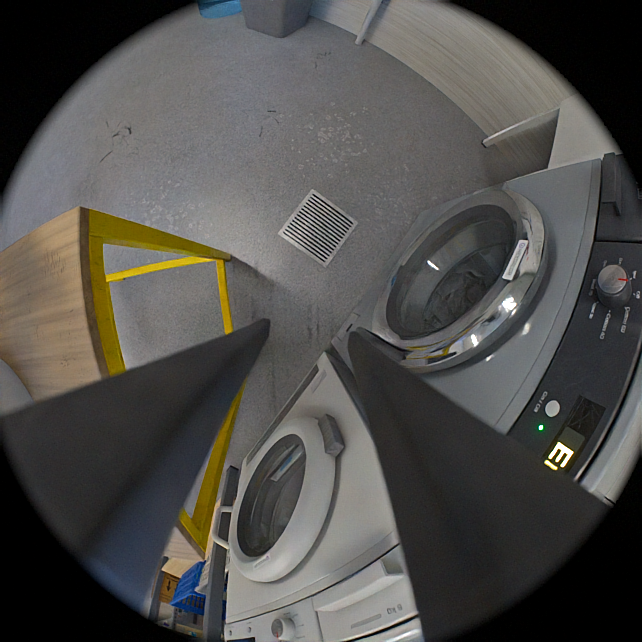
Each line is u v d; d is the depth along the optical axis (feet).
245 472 2.689
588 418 0.410
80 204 2.105
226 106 2.232
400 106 2.537
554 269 0.792
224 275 2.271
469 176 2.873
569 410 0.489
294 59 2.177
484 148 2.818
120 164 2.131
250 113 2.311
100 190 2.143
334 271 2.857
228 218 2.557
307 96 2.358
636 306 0.354
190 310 2.681
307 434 1.665
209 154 2.354
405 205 2.829
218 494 3.223
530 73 1.202
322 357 2.874
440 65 2.042
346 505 1.103
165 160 2.262
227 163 2.418
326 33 2.089
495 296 0.907
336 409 1.868
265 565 0.985
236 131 2.342
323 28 2.051
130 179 2.216
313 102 2.390
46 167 1.745
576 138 0.895
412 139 2.663
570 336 0.601
